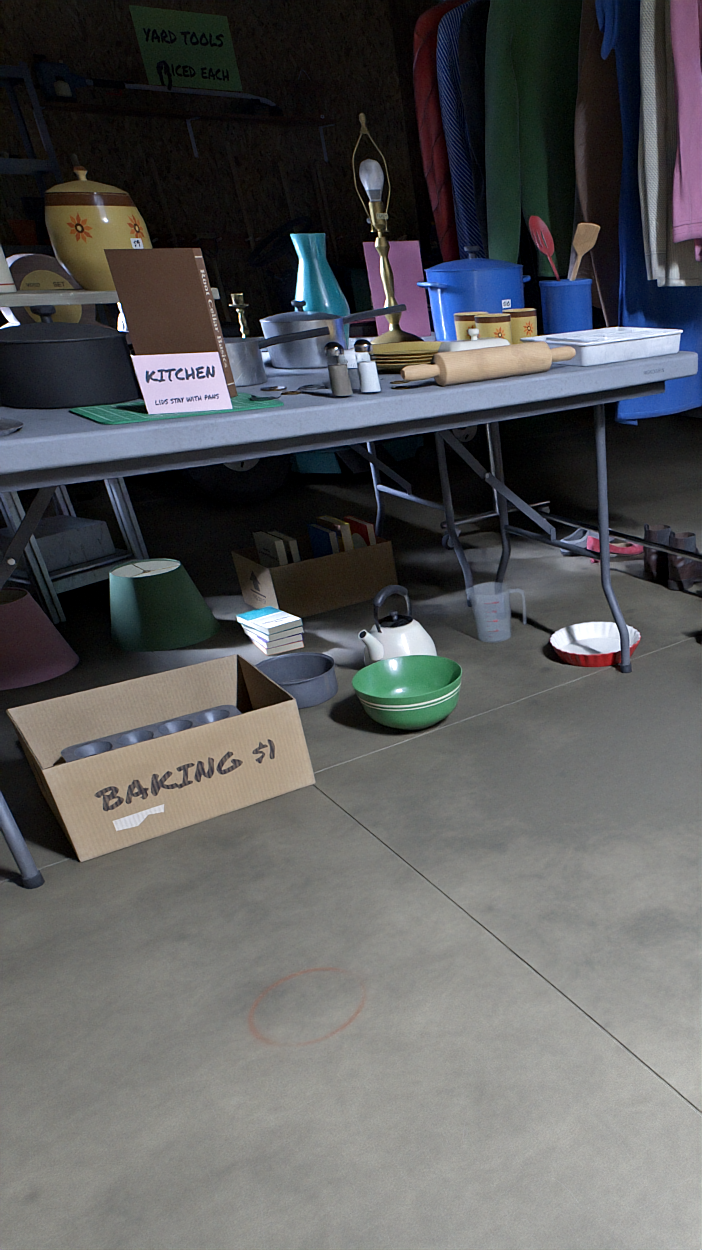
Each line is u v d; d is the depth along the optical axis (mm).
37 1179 1182
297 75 6669
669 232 2315
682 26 2038
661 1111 1218
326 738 2210
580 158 2419
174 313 1669
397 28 6892
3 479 1446
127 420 1524
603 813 1864
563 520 3317
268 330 2132
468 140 2771
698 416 5844
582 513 3983
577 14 2504
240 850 1803
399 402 1742
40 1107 1279
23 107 5861
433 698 2133
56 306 2250
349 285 4426
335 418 1680
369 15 6820
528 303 2907
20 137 5898
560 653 2535
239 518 4099
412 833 1829
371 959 1505
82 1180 1176
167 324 1680
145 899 1677
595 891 1638
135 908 1656
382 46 6936
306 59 6671
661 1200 1108
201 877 1729
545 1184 1133
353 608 3022
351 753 2138
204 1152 1200
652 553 3097
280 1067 1315
